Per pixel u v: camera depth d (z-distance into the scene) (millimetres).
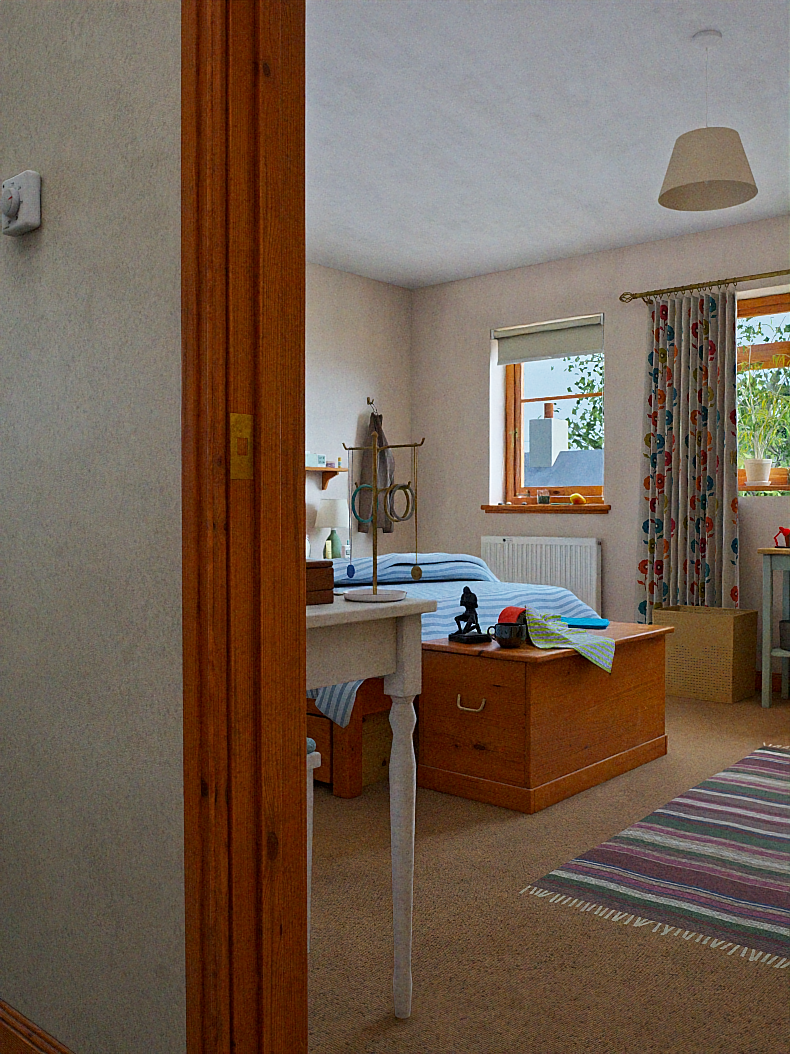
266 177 1170
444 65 3111
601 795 3026
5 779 1550
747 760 3427
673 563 4979
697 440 4896
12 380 1511
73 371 1387
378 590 1748
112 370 1318
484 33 2898
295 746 1235
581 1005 1735
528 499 5923
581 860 2453
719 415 4831
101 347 1336
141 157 1265
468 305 5997
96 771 1363
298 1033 1245
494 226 4902
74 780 1404
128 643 1302
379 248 5319
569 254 5440
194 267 1160
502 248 5318
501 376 5989
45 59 1432
